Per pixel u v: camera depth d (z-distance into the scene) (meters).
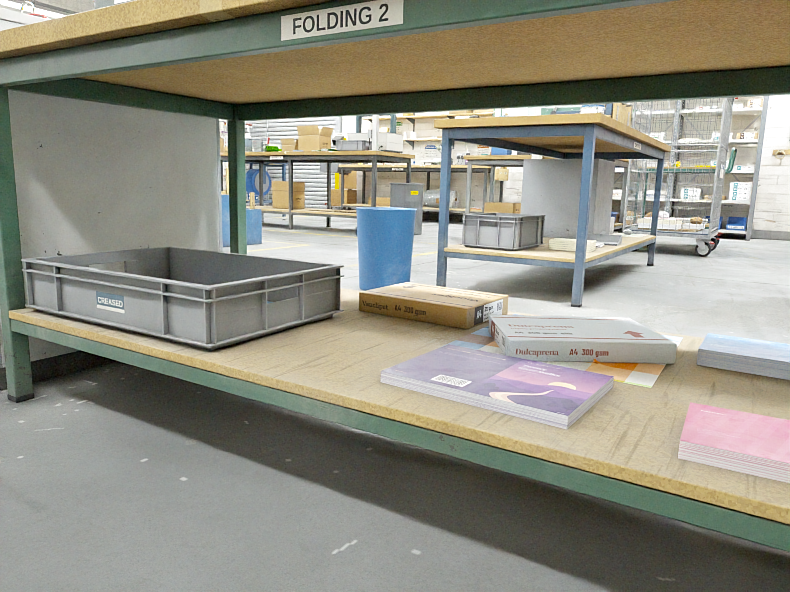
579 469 0.698
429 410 0.819
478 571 0.827
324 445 1.214
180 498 0.997
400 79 1.363
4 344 1.392
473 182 9.268
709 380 0.983
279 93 1.622
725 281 3.667
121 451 1.164
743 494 0.611
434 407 0.830
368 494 1.026
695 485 0.630
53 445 1.183
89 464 1.108
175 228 1.842
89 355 1.662
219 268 1.564
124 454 1.152
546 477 0.720
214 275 1.577
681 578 0.823
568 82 1.327
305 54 1.127
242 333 1.134
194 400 1.446
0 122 1.303
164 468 1.100
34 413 1.341
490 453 0.756
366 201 10.373
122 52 1.031
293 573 0.813
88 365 1.663
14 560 0.825
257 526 0.922
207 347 1.085
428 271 3.771
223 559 0.839
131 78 1.443
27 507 0.958
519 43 1.000
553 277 3.650
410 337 1.214
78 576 0.795
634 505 0.668
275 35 0.849
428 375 0.913
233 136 1.874
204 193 1.921
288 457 1.157
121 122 1.653
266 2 0.810
